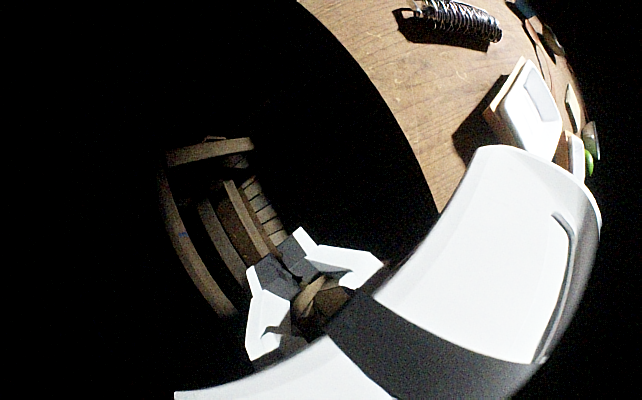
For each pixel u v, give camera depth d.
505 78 0.089
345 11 0.117
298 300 0.569
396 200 0.902
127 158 0.363
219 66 0.969
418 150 0.138
